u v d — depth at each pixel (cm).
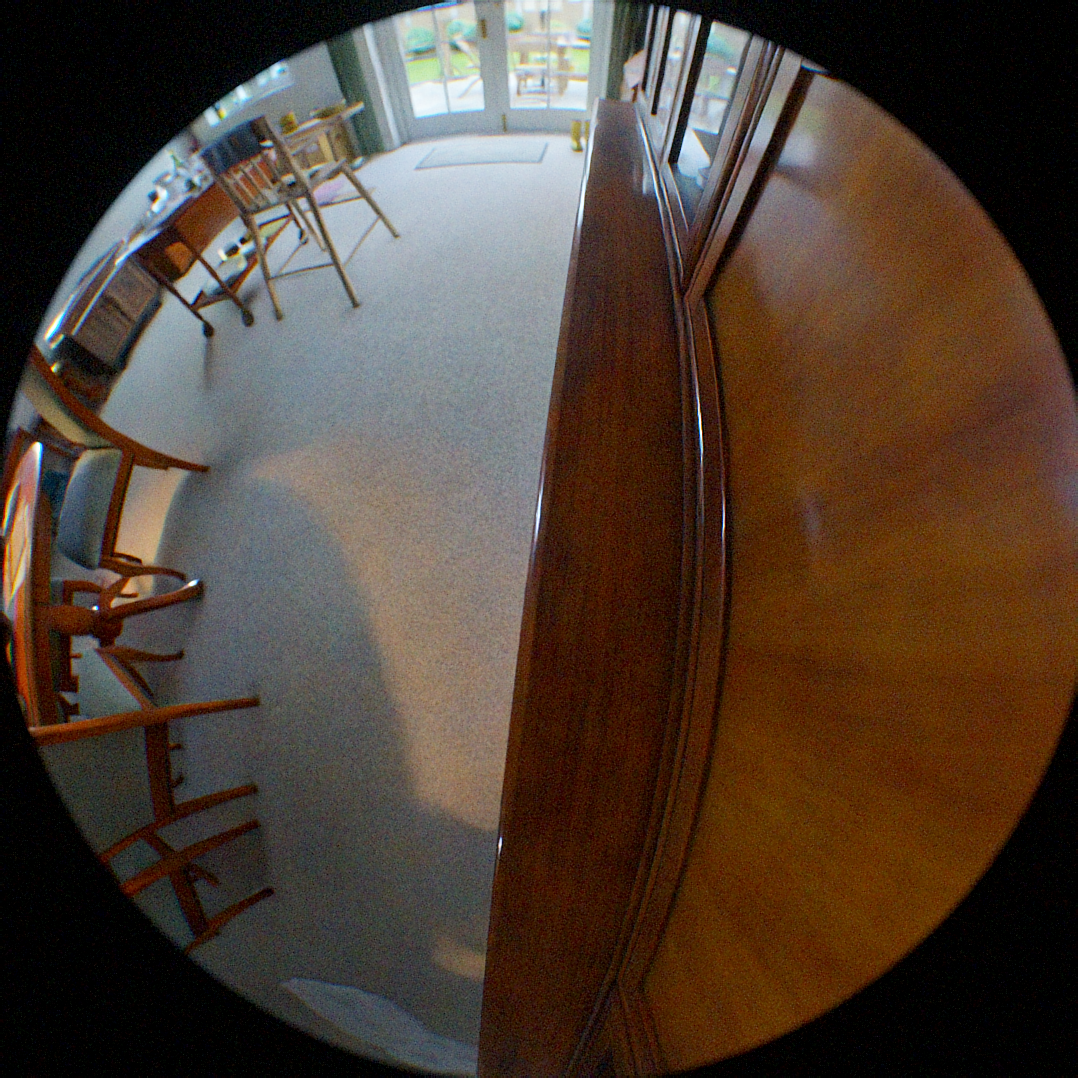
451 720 95.9
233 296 109.1
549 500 32.3
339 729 94.2
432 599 103.0
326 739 93.3
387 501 109.0
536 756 27.8
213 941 60.9
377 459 111.9
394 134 160.1
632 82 61.9
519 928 23.5
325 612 101.7
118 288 95.7
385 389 117.6
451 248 134.9
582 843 26.0
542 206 143.2
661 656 29.6
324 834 85.5
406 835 87.2
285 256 141.0
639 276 38.7
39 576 34.2
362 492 109.6
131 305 113.3
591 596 30.6
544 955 22.6
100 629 66.5
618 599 30.6
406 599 102.9
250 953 63.4
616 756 27.8
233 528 107.1
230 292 106.3
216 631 99.1
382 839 86.5
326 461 112.0
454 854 86.3
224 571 103.7
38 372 27.1
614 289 38.0
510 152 161.8
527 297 126.6
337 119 62.6
